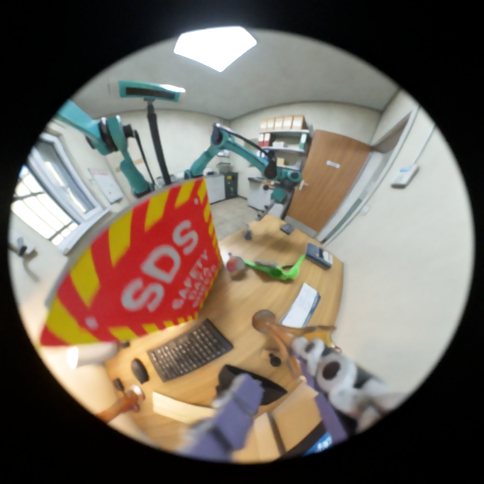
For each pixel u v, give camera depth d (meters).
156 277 0.072
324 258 0.323
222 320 0.203
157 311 0.068
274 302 0.247
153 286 0.067
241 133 1.042
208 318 0.202
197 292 0.184
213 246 0.219
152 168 0.839
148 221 0.053
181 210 0.090
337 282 0.274
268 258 0.368
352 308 0.130
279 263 0.353
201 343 0.134
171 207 0.074
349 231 0.419
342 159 0.376
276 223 0.549
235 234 0.454
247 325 0.196
